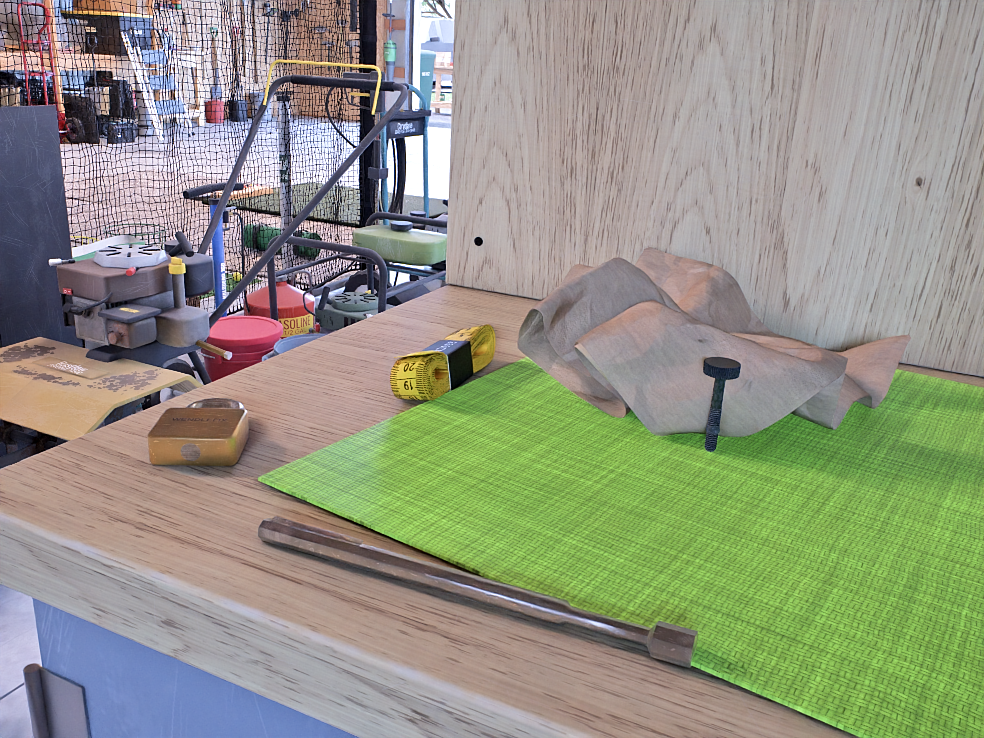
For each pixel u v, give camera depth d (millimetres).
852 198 590
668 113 627
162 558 337
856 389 493
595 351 463
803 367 435
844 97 575
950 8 536
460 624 308
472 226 721
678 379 451
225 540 351
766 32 584
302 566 337
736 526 376
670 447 449
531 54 659
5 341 2286
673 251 653
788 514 388
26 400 1928
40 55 8534
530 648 297
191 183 6890
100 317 2067
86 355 2134
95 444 427
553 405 495
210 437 406
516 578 330
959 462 449
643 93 631
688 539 363
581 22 636
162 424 416
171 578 326
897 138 568
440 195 7003
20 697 1535
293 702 312
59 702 425
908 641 306
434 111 16231
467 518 371
